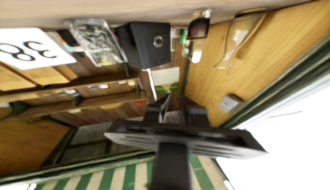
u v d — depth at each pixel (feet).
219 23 1.281
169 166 0.206
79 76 2.332
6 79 1.311
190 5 0.444
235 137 0.257
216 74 1.592
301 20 0.648
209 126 0.279
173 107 4.497
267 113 1.009
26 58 0.687
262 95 0.976
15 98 2.008
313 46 0.580
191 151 0.287
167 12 0.531
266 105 0.985
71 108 2.547
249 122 1.233
